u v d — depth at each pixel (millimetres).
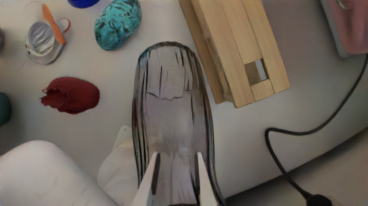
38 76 412
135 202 108
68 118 422
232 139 443
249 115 441
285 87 307
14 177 142
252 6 296
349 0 323
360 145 464
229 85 303
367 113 459
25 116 416
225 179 448
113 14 347
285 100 443
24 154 160
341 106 444
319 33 437
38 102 416
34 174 154
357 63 447
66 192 163
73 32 410
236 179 450
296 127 449
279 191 459
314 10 432
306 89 444
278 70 305
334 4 373
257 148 447
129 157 358
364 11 294
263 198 459
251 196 485
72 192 167
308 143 453
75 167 188
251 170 450
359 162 404
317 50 439
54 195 156
